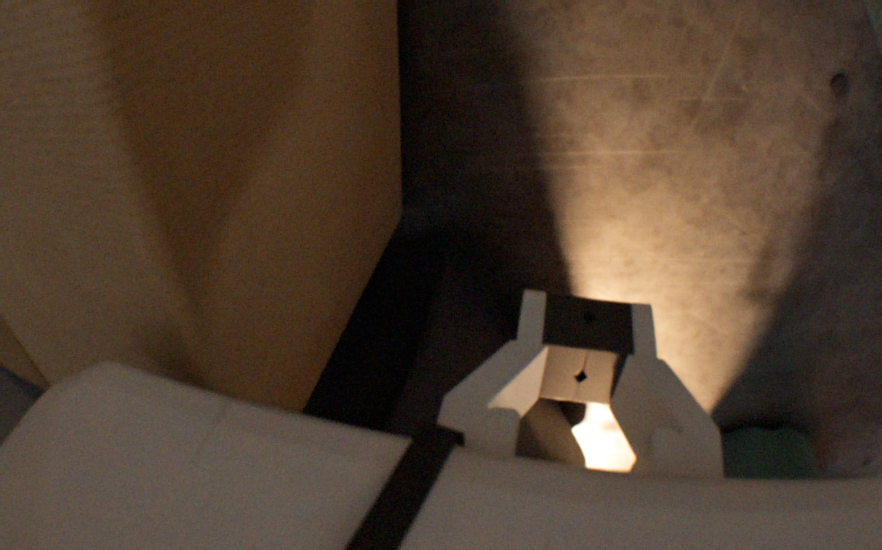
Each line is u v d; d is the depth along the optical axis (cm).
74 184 7.8
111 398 8.4
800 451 23.0
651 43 15.7
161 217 8.1
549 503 6.1
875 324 18.0
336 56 13.4
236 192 10.2
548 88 18.4
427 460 6.8
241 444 7.5
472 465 6.8
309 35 11.7
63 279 10.2
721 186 18.1
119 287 9.4
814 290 18.8
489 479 6.6
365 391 18.9
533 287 25.1
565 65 17.6
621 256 22.1
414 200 24.1
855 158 14.2
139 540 6.3
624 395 9.2
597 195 20.7
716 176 17.9
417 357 17.8
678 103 16.7
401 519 6.0
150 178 7.7
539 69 18.1
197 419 7.9
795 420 24.4
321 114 13.3
